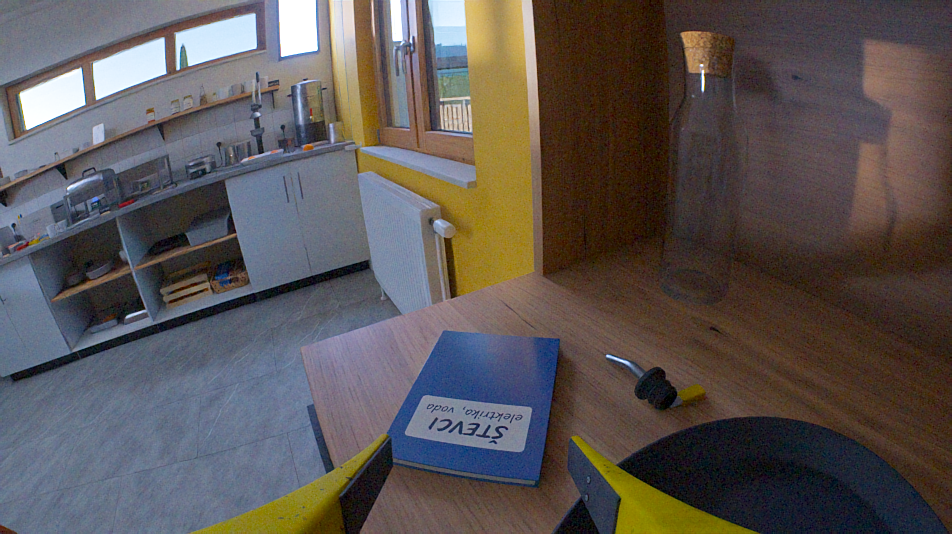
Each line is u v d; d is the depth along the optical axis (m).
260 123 2.432
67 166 1.586
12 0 0.809
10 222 1.346
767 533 0.141
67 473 0.839
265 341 1.926
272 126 2.491
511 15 0.729
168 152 2.093
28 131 1.327
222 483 1.052
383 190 1.560
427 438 0.242
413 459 0.226
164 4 1.631
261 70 2.290
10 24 0.921
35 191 1.449
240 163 2.034
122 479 0.925
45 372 1.424
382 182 1.685
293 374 1.675
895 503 0.111
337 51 2.285
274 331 2.018
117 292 2.116
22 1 0.875
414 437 0.243
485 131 0.962
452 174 1.163
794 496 0.156
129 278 2.161
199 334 1.983
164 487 0.961
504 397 0.275
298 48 2.315
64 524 0.635
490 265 1.138
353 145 2.145
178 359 1.736
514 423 0.251
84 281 1.644
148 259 1.878
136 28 1.577
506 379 0.293
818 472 0.164
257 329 2.039
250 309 2.259
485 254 1.147
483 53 0.864
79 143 1.608
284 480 1.117
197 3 1.783
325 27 2.410
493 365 0.310
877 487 0.127
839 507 0.135
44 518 0.614
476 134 1.004
